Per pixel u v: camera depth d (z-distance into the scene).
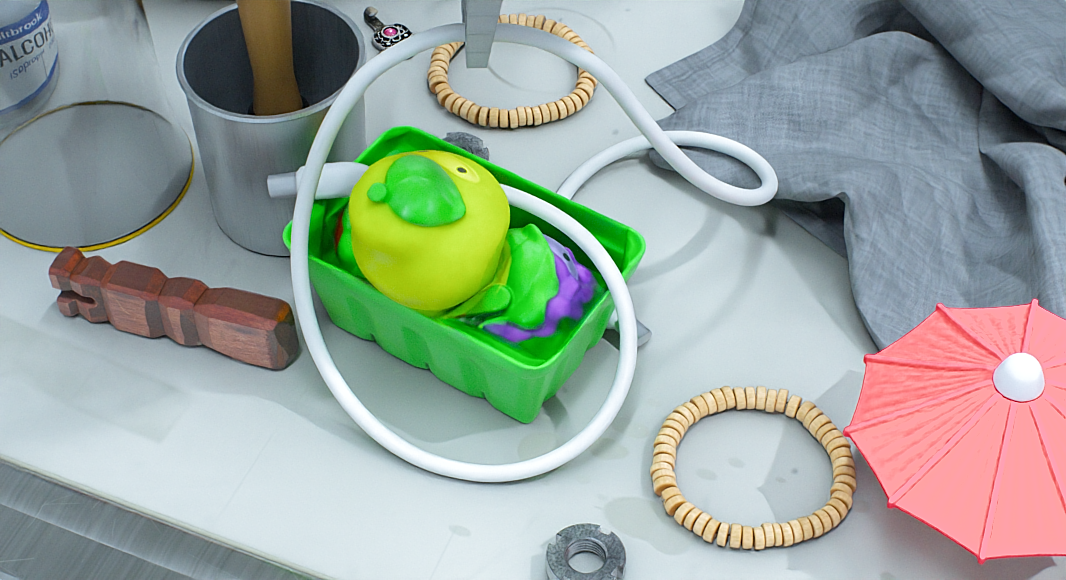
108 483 0.655
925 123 0.771
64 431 0.670
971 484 0.591
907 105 0.774
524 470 0.649
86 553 0.632
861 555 0.634
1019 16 0.771
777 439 0.667
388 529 0.642
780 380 0.686
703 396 0.670
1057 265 0.670
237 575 0.624
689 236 0.734
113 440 0.667
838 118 0.758
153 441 0.667
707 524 0.633
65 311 0.702
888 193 0.713
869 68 0.770
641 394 0.681
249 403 0.679
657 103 0.786
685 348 0.696
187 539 0.634
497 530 0.642
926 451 0.599
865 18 0.796
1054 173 0.708
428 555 0.635
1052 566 0.630
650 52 0.808
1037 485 0.589
